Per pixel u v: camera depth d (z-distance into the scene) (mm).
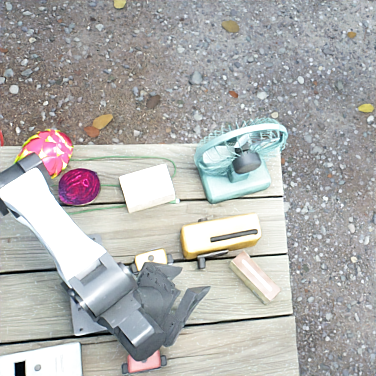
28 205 964
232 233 1343
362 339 2240
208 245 1336
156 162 1459
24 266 1299
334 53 2661
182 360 1316
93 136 2238
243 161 1308
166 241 1399
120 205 1400
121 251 1364
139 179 1381
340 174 2461
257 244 1454
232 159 1312
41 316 1273
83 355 1268
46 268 1310
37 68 2276
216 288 1391
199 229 1342
